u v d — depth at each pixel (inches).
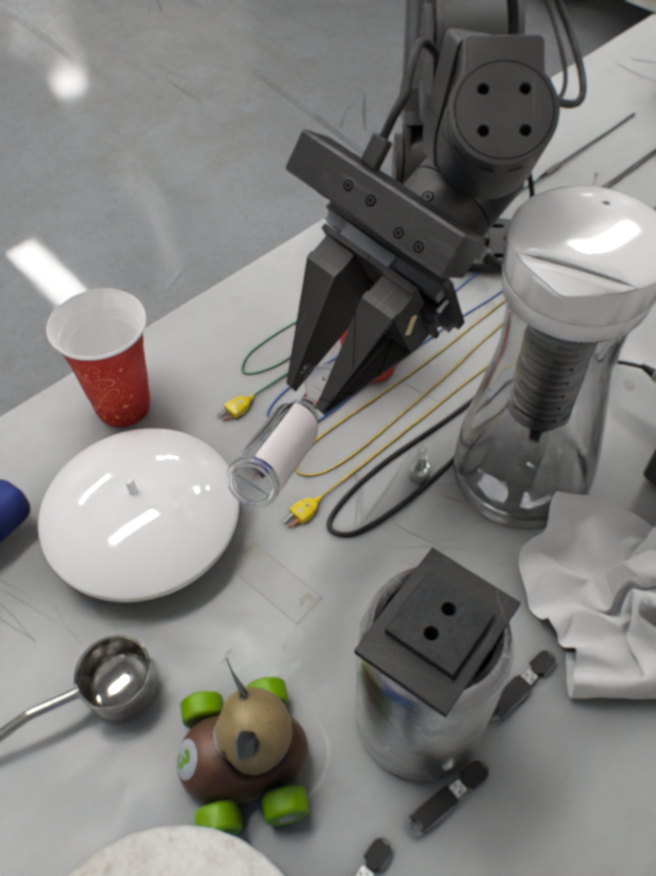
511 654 18.33
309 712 23.29
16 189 88.56
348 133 93.68
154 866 16.63
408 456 28.48
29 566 26.19
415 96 28.55
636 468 28.02
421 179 20.68
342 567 25.98
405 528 26.78
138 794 22.08
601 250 18.88
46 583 25.83
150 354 31.51
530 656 24.16
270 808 20.78
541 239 19.23
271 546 26.47
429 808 21.51
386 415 29.56
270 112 96.42
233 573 25.92
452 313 21.06
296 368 22.08
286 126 94.70
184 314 32.75
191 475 25.80
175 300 78.14
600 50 43.85
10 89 100.11
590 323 19.20
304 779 22.23
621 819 21.53
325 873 20.89
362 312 20.18
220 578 25.82
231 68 102.19
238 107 97.13
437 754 20.04
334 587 25.57
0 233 84.31
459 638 17.81
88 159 91.55
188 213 85.75
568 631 24.00
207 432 29.24
